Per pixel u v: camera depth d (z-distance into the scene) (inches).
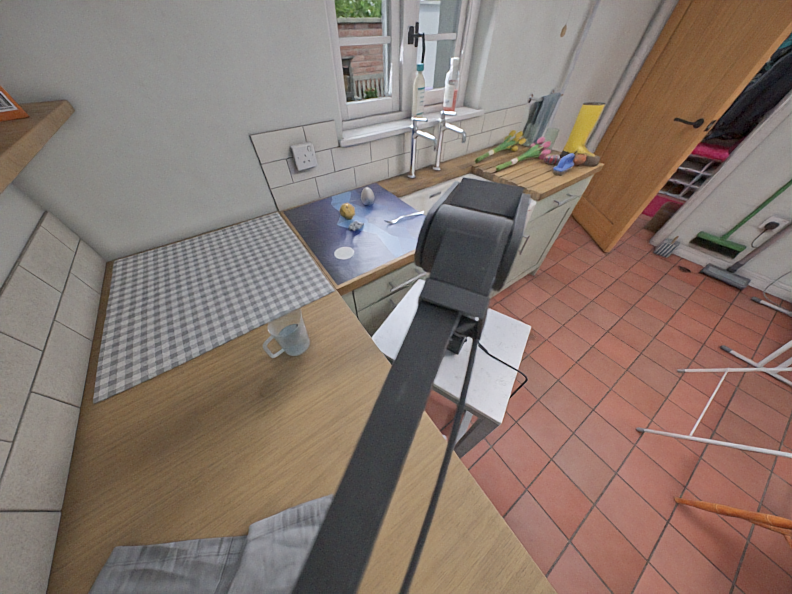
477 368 26.02
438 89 52.72
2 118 18.94
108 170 29.46
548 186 48.16
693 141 62.47
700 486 44.18
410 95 48.95
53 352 21.06
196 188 35.17
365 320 39.48
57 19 22.38
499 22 45.91
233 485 17.31
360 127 46.85
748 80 53.76
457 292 7.42
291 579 14.23
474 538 15.34
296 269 32.48
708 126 59.99
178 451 18.76
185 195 34.94
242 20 28.37
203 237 37.80
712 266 79.65
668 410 52.74
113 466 18.20
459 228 8.06
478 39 48.99
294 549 15.08
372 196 42.70
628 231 97.68
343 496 5.83
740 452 47.55
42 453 17.00
